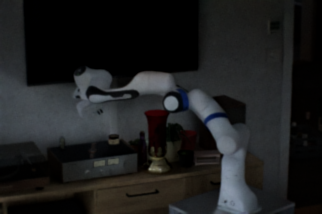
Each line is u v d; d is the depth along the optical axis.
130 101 4.489
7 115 4.254
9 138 4.291
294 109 7.603
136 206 4.138
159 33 4.379
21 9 4.135
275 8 4.666
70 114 4.381
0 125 4.254
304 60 9.654
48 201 4.436
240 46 4.648
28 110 4.289
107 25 4.260
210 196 3.979
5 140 4.286
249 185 4.354
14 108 4.258
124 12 4.276
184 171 4.216
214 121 3.749
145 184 4.124
